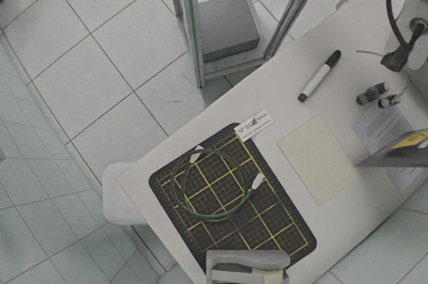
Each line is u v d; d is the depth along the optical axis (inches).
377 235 18.37
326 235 18.92
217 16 45.22
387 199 19.09
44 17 55.83
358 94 19.73
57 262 29.56
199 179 19.17
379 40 20.08
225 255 17.63
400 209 18.90
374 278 14.95
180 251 18.88
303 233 18.84
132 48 55.06
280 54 19.99
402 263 14.27
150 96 54.24
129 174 19.33
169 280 44.80
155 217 19.08
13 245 25.22
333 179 19.19
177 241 18.94
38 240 29.19
